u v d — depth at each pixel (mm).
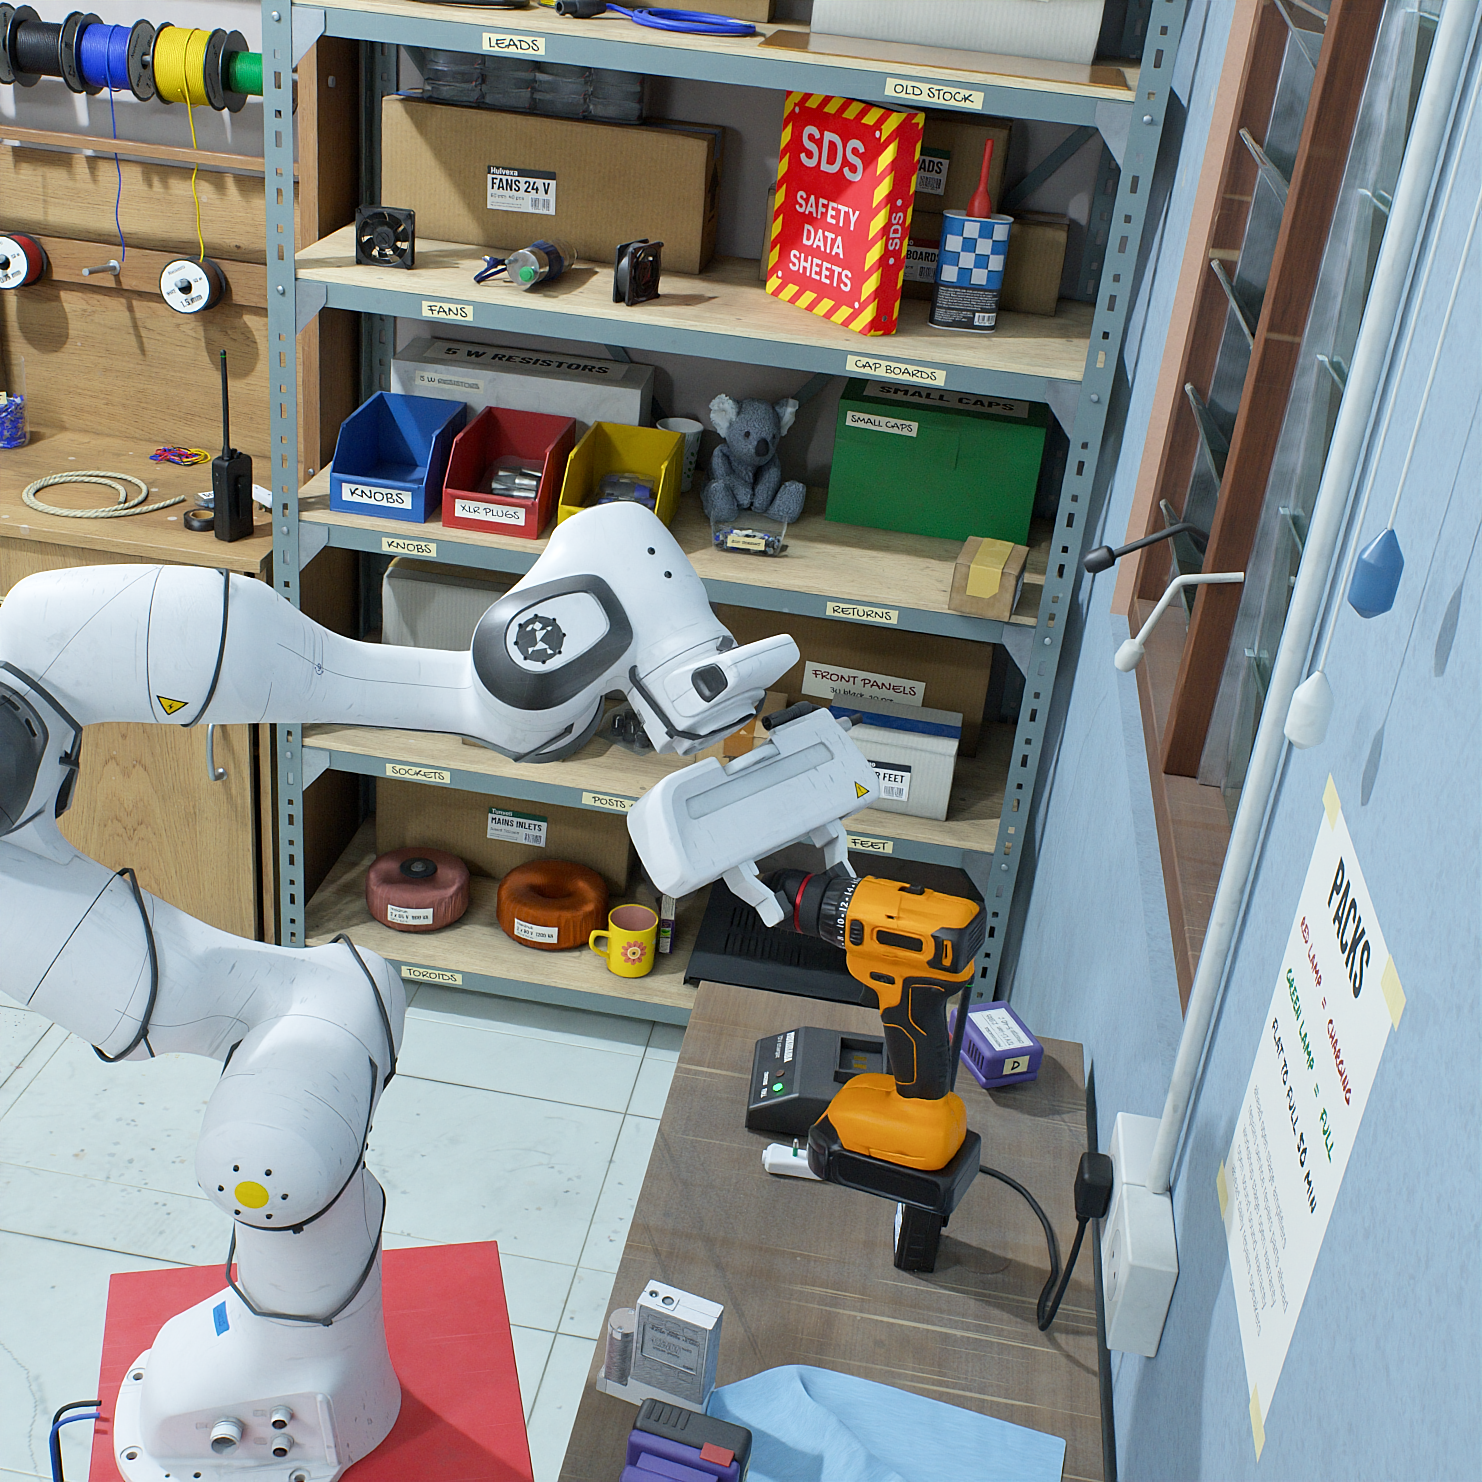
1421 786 896
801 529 2937
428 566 3220
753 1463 1383
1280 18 2018
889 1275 1579
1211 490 2250
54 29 2828
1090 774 2339
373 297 2627
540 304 2594
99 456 3174
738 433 2911
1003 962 3262
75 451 3185
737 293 2751
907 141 2480
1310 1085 1016
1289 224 1636
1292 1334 980
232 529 2870
